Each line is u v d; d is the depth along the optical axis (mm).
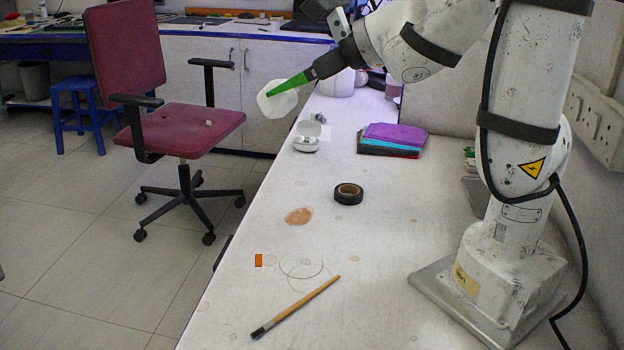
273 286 622
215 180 2350
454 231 764
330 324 565
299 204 815
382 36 562
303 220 770
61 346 1320
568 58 340
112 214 2014
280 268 656
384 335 553
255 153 2596
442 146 1081
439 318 582
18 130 2813
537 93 360
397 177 927
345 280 642
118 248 1799
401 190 880
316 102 1308
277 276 641
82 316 1448
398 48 530
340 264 673
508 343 524
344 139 1083
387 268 670
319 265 668
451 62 520
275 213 785
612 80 611
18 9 2843
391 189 881
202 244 1867
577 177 730
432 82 1073
